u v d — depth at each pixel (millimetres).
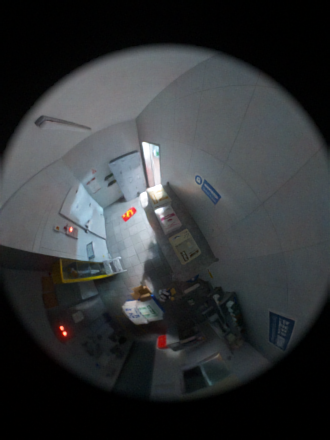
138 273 1938
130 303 1198
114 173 1620
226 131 116
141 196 1101
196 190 680
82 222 1203
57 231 389
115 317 954
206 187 541
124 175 1890
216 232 649
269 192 109
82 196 1296
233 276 484
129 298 1512
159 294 1674
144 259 2125
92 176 1411
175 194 1114
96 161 1125
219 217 549
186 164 591
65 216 624
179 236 765
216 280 857
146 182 3081
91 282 1362
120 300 1412
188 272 721
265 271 146
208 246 829
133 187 2496
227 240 528
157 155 4636
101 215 2425
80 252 887
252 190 199
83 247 1048
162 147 718
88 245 1202
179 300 1570
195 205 814
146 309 1042
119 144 1135
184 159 568
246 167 168
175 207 1025
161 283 1840
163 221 802
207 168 421
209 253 796
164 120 318
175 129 349
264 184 120
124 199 2982
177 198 1084
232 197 355
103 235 2161
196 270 726
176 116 215
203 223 809
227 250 550
